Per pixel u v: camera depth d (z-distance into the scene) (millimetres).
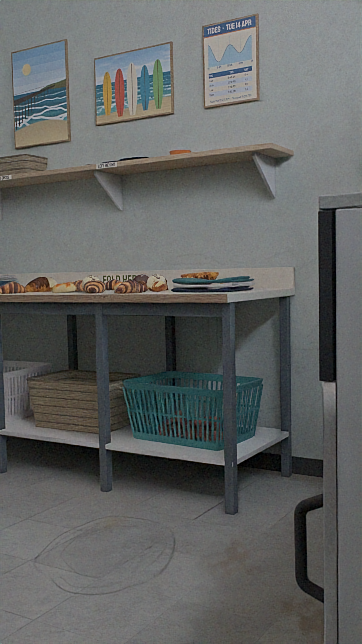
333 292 964
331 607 996
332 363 968
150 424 3357
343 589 984
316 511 2850
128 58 3683
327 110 3173
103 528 2713
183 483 3267
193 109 3528
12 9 4096
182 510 2897
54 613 2041
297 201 3280
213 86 3440
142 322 3787
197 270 3563
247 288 3098
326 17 3144
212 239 3528
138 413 3192
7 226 4247
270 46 3291
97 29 3794
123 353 3869
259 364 3445
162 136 3634
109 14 3747
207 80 3454
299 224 3283
